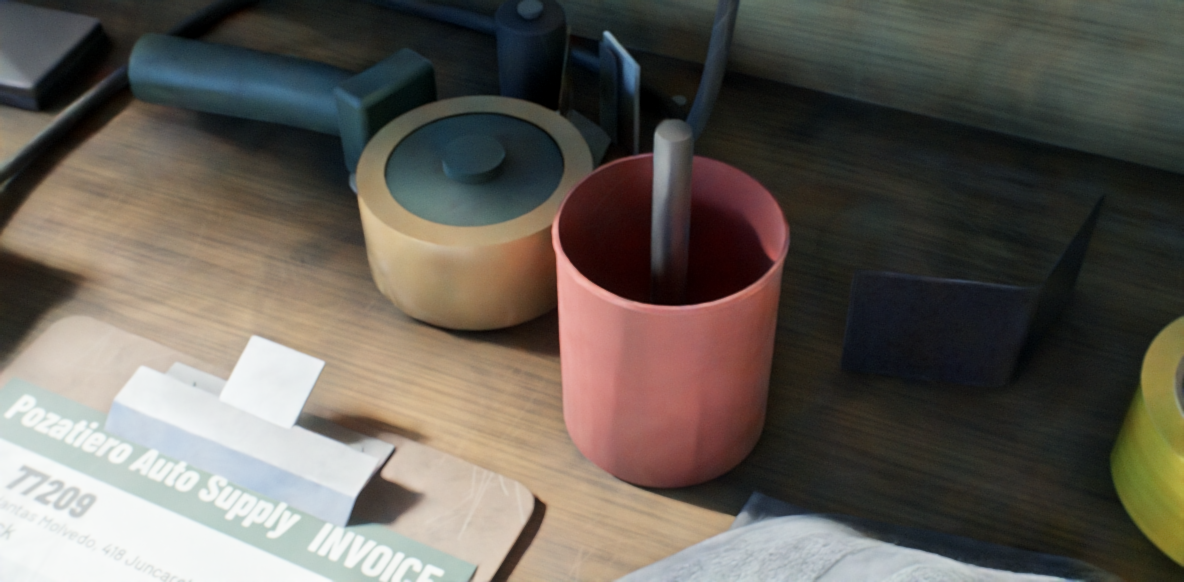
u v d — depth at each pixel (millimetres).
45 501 520
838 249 618
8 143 680
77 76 719
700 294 556
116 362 571
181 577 495
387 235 558
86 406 553
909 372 561
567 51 643
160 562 500
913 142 671
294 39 740
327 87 641
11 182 659
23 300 602
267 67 650
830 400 555
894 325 544
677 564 492
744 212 513
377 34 743
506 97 681
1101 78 633
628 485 527
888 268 609
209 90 655
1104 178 650
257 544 505
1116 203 638
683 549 506
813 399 556
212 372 566
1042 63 640
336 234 630
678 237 478
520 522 511
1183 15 598
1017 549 498
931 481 526
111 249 624
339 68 652
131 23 753
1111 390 557
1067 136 661
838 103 694
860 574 450
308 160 668
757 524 503
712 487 525
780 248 492
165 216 640
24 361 572
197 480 526
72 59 712
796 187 649
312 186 654
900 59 668
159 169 664
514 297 570
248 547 504
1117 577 488
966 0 634
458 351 577
